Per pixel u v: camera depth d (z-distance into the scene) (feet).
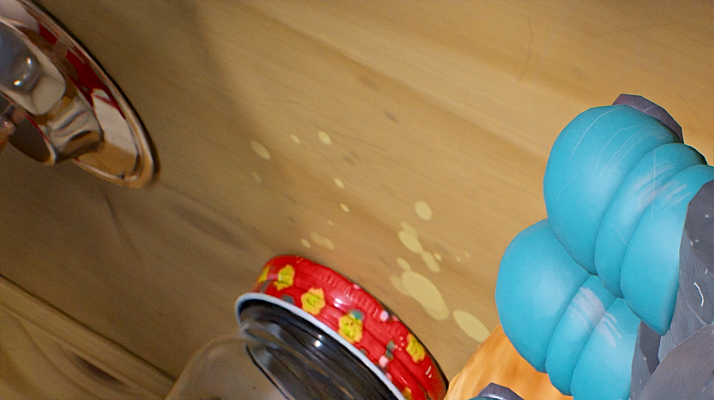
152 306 2.042
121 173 1.710
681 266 0.457
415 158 1.301
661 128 0.482
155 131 1.586
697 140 1.045
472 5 1.080
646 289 0.467
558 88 1.096
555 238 0.538
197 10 1.328
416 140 1.276
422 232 1.400
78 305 2.250
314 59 1.273
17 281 2.352
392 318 1.570
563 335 0.530
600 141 0.475
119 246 1.935
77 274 2.135
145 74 1.493
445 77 1.174
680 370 0.343
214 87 1.424
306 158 1.424
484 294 1.422
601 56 1.037
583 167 0.475
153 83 1.498
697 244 0.448
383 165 1.345
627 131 0.475
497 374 1.154
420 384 1.596
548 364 0.540
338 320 1.555
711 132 1.029
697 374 0.338
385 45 1.190
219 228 1.686
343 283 1.568
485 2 1.068
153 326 2.108
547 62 1.079
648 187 0.465
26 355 2.300
